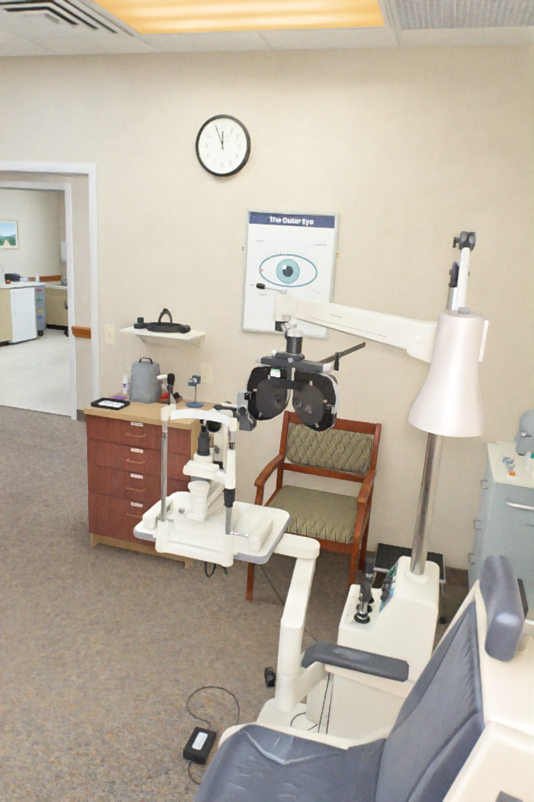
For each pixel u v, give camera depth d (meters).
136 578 3.212
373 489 3.335
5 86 3.392
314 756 1.526
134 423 3.186
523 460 2.839
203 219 3.245
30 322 9.273
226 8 2.404
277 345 3.295
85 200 5.177
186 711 2.344
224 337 3.374
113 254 3.448
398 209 2.949
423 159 2.863
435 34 2.564
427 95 2.793
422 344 1.627
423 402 0.921
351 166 2.964
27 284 9.046
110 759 2.113
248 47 2.901
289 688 1.770
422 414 0.916
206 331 3.397
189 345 3.435
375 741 1.511
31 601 2.963
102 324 3.579
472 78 2.725
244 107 3.043
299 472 3.345
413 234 2.956
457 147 2.809
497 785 0.922
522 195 2.779
